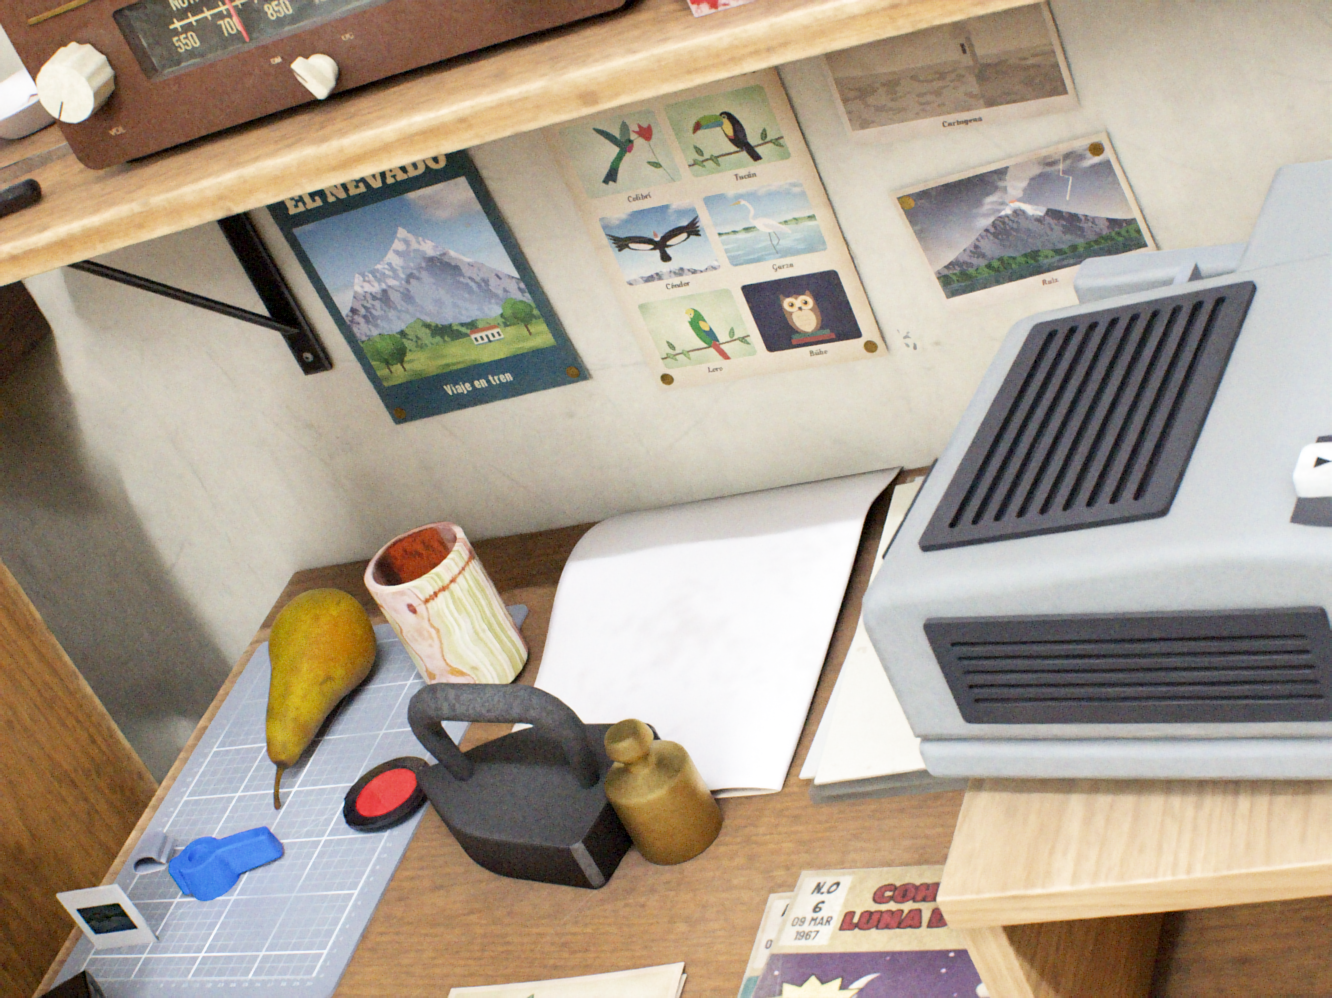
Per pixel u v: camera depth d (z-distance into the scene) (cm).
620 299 141.6
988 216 129.3
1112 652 75.3
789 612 132.5
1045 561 75.2
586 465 152.1
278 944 128.7
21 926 145.3
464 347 148.1
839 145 129.7
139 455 165.2
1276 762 75.7
